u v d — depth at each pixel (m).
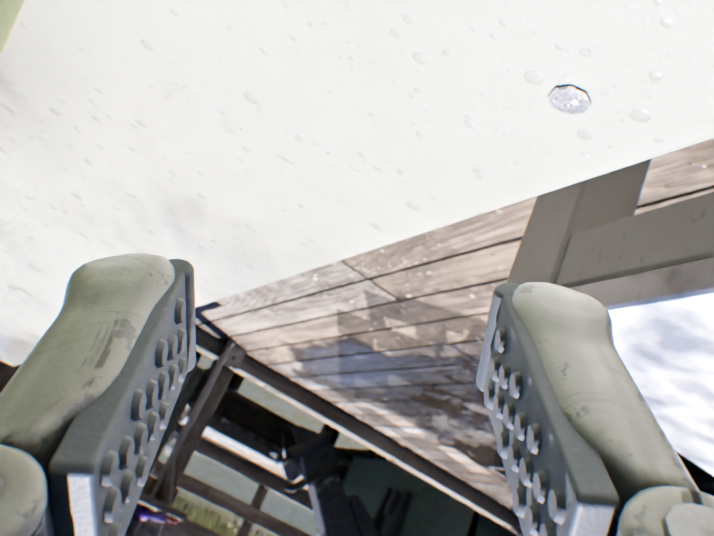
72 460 0.064
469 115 0.182
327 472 5.399
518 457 0.082
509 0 0.148
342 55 0.181
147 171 0.284
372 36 0.172
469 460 4.149
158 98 0.233
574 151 0.179
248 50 0.194
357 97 0.193
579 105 0.165
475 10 0.154
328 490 5.387
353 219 0.252
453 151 0.197
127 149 0.274
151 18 0.199
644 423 0.074
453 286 2.332
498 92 0.171
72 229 0.379
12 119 0.290
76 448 0.065
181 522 7.334
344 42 0.177
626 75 0.154
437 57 0.169
